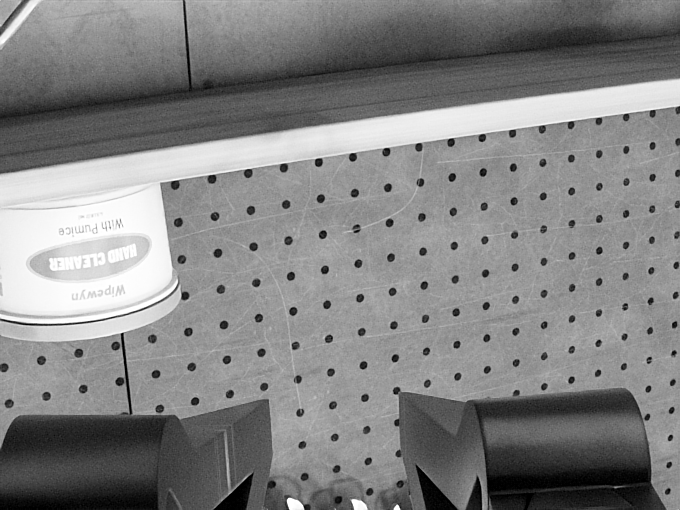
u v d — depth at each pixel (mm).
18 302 751
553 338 1049
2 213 741
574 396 161
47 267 740
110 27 869
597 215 1037
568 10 1009
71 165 717
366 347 981
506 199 998
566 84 859
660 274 1078
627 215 1049
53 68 860
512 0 987
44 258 739
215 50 903
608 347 1075
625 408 158
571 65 927
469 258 998
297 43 926
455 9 969
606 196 1036
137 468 155
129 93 886
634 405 158
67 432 159
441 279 992
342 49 941
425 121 799
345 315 967
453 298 1001
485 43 987
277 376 956
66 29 857
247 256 923
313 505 997
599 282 1054
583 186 1024
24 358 875
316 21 927
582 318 1056
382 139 790
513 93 837
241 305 931
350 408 988
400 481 1023
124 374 907
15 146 765
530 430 156
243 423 207
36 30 849
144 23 878
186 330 918
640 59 943
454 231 987
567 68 916
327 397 978
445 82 883
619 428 156
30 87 857
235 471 200
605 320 1066
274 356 951
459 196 981
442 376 1015
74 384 894
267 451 227
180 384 927
